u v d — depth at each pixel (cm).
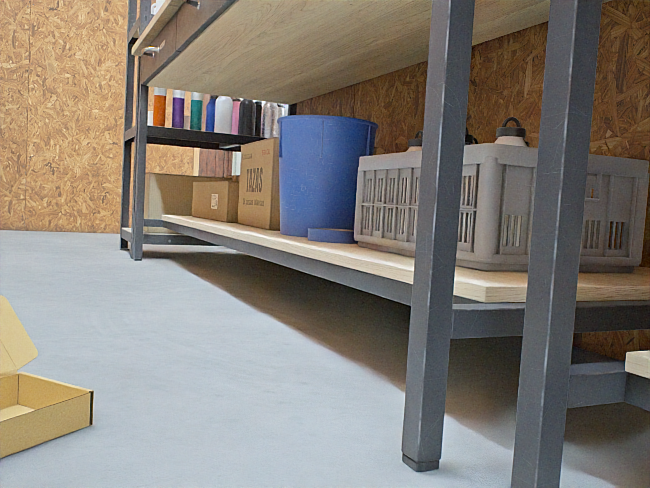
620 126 115.8
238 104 282.1
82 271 194.9
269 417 73.4
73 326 115.9
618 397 56.0
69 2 358.7
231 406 76.5
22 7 348.8
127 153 274.1
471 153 84.0
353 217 140.2
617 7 117.1
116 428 67.2
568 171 51.1
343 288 191.0
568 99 50.5
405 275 80.0
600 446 70.3
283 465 60.2
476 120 153.9
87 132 368.8
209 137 249.5
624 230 91.7
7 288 154.3
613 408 84.8
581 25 50.4
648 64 110.8
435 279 59.1
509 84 143.4
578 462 65.3
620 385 56.0
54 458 58.8
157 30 195.0
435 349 59.8
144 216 256.6
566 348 52.8
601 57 120.1
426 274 59.3
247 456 61.8
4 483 53.3
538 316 52.8
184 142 283.9
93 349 100.0
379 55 162.8
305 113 252.6
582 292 71.8
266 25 141.1
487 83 150.5
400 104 186.4
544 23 134.0
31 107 355.1
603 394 55.2
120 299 148.1
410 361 61.5
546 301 52.0
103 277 184.1
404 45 151.4
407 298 80.4
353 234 125.5
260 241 131.8
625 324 70.8
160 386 82.8
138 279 184.2
